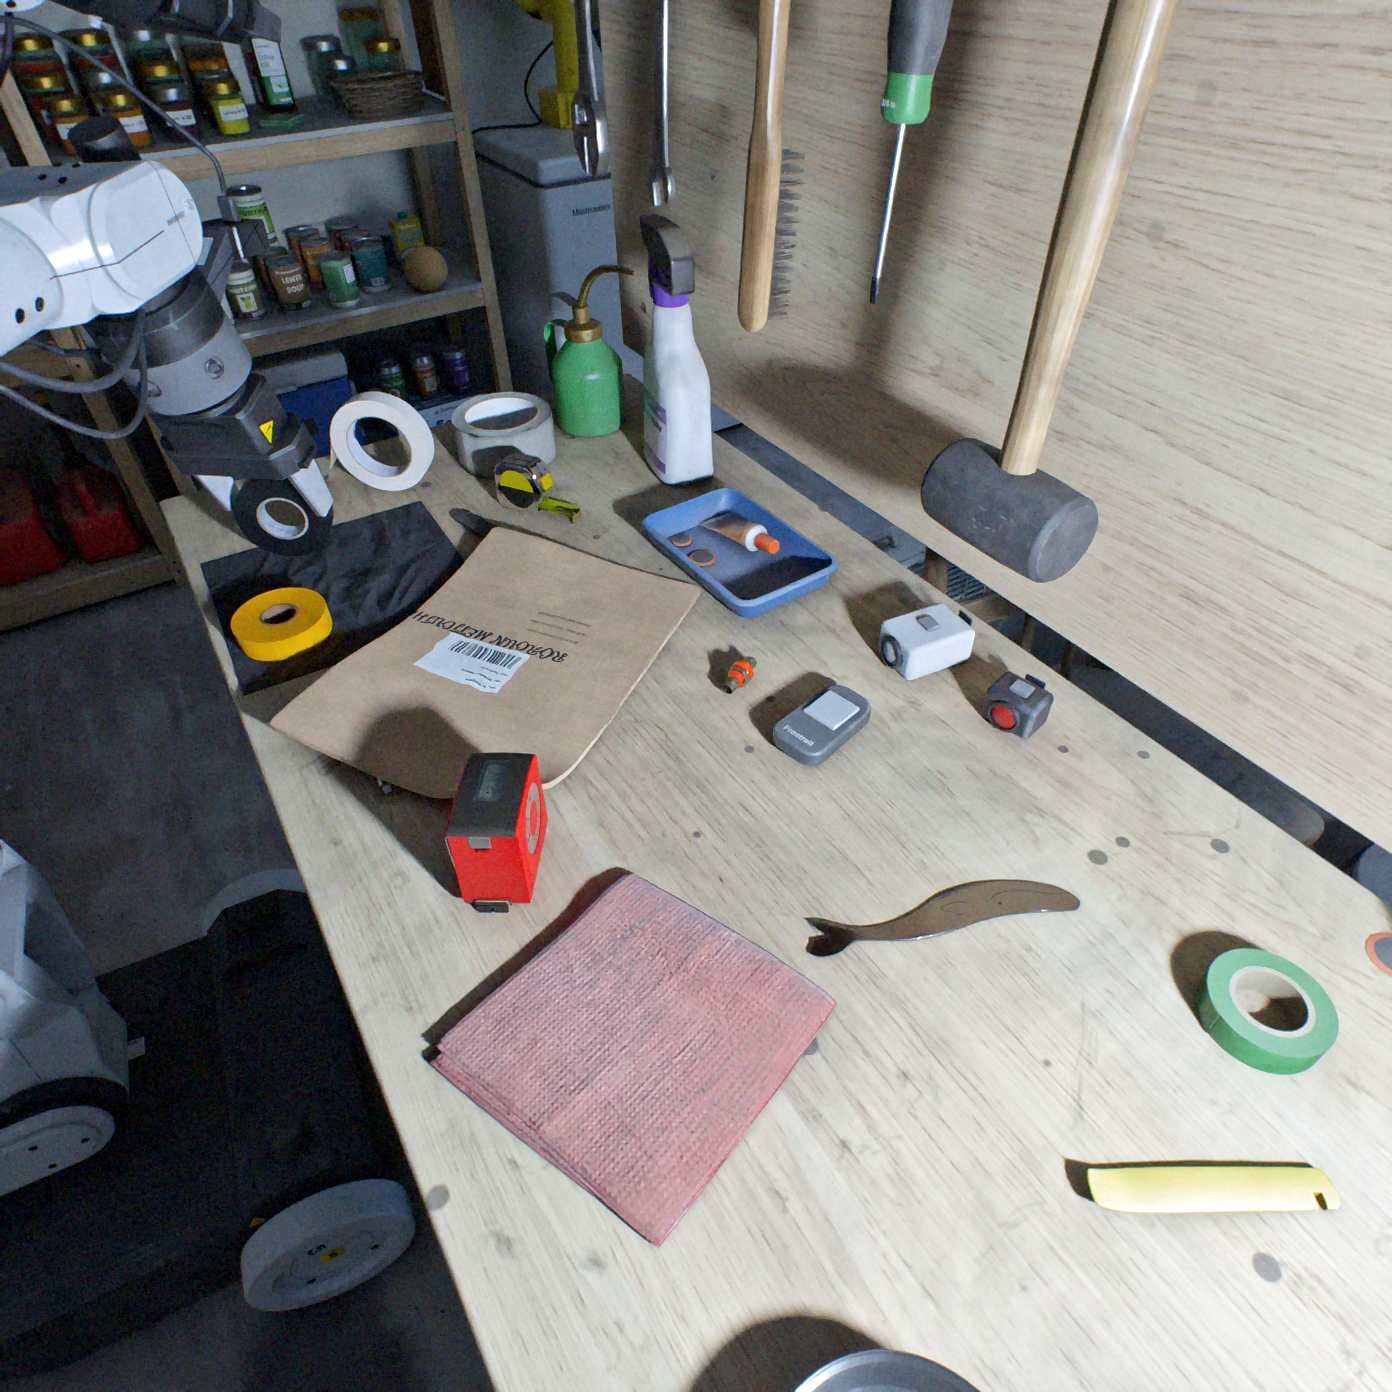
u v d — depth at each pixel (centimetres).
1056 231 47.1
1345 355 44.8
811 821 60.2
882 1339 39.2
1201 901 55.0
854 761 64.0
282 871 145.8
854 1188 43.6
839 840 58.9
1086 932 53.6
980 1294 40.3
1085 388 57.8
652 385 88.0
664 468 91.2
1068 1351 38.8
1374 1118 45.6
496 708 68.2
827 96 67.1
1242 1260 41.1
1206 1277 40.7
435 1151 45.3
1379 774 51.2
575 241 229.1
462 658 72.4
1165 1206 42.3
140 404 56.0
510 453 92.4
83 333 234.2
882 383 73.6
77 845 174.6
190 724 198.6
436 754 64.3
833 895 55.8
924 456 72.6
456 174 259.7
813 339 78.9
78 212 51.8
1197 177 47.5
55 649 218.7
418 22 220.7
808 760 62.7
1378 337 43.4
